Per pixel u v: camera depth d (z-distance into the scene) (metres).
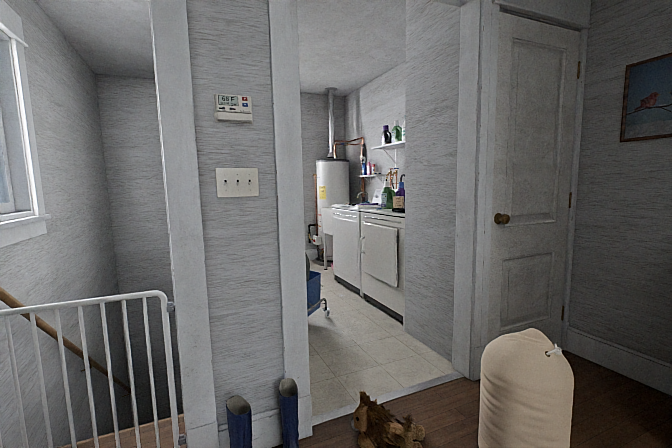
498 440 1.307
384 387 1.902
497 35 1.746
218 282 1.333
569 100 2.057
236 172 1.311
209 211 1.291
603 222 2.025
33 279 2.024
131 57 3.416
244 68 1.287
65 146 2.734
